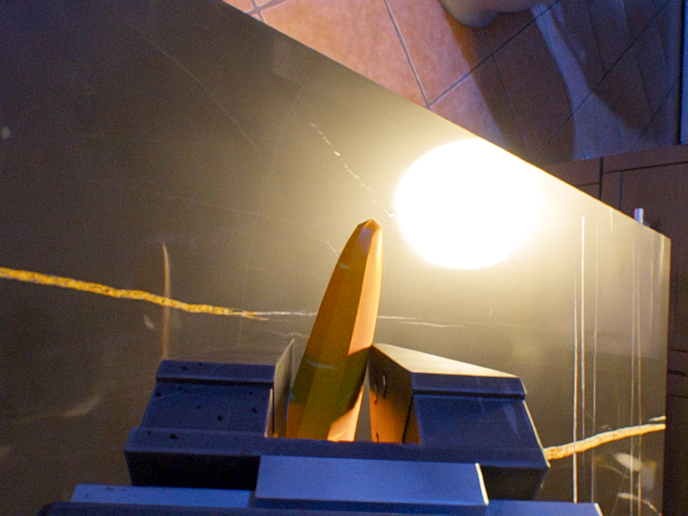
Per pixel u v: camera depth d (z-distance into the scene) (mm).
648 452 656
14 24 208
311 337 193
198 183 260
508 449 101
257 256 281
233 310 271
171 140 251
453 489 93
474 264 415
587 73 2432
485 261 425
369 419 335
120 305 234
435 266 382
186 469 98
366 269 189
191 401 109
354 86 331
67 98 221
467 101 1794
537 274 480
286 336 293
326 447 98
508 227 449
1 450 203
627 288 621
